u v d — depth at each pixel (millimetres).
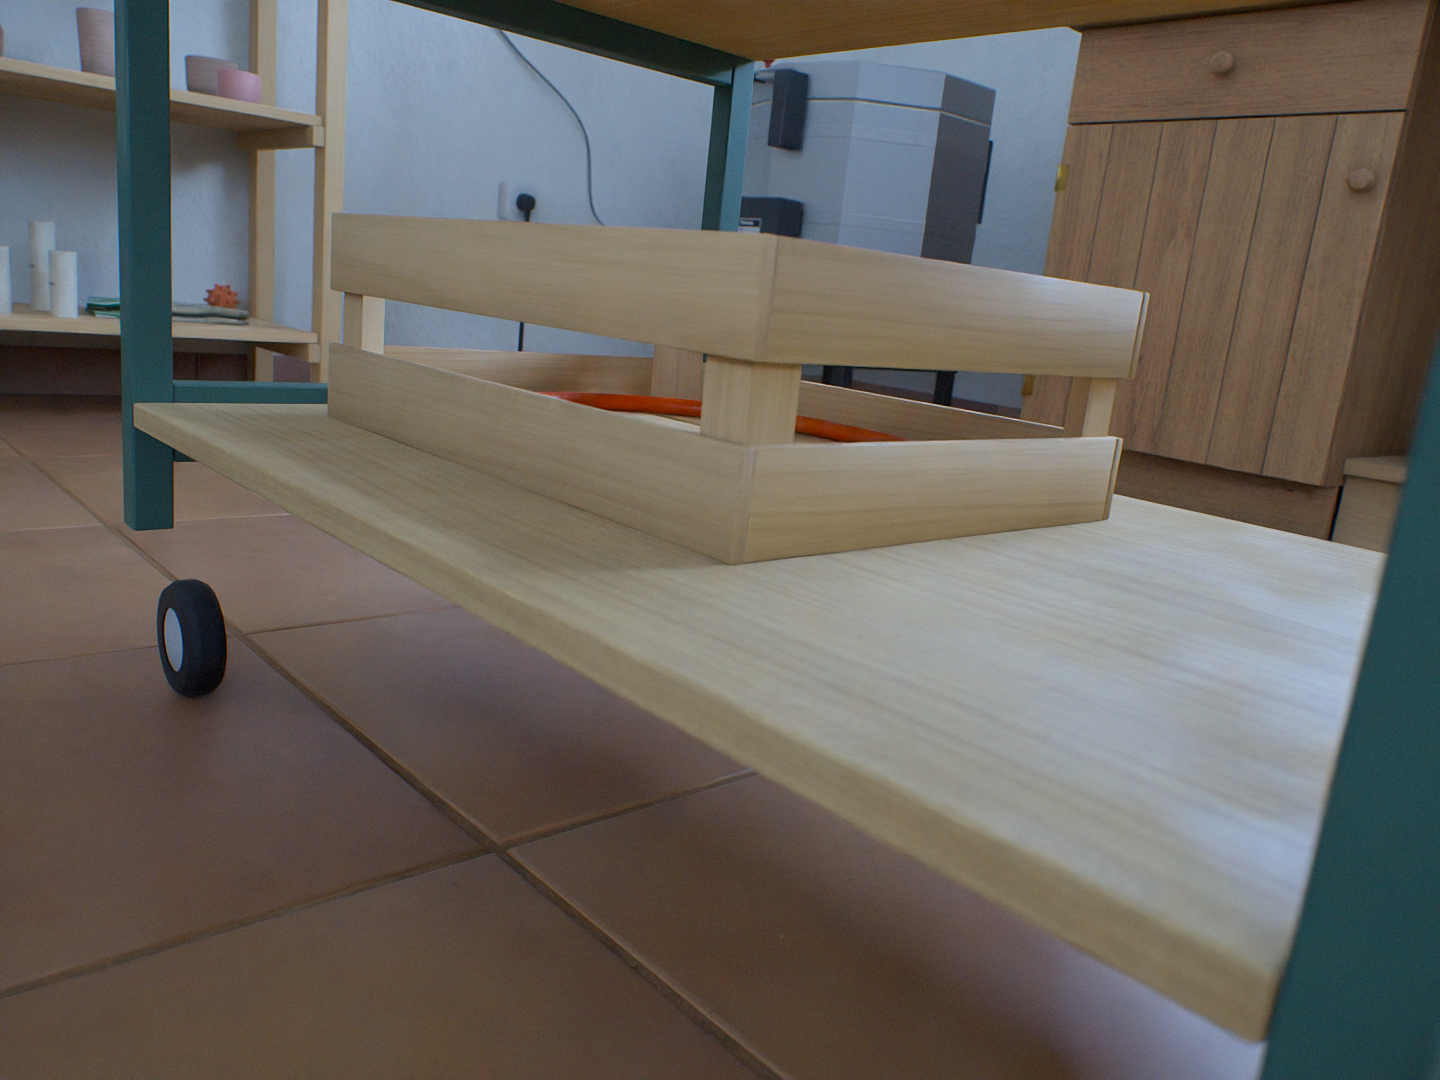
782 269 428
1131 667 368
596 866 596
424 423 632
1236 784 280
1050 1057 479
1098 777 275
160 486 728
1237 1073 482
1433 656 174
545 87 2511
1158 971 213
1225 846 245
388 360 659
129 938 495
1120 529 620
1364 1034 186
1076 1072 472
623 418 493
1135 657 379
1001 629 396
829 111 2244
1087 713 320
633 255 479
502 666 878
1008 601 437
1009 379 2885
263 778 655
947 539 543
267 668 825
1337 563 587
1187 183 1853
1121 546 572
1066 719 313
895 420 750
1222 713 332
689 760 741
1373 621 180
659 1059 453
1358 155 1660
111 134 1973
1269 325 1773
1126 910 217
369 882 561
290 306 2250
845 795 271
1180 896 221
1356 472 1760
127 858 558
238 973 479
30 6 1853
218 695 767
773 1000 499
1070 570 503
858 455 484
